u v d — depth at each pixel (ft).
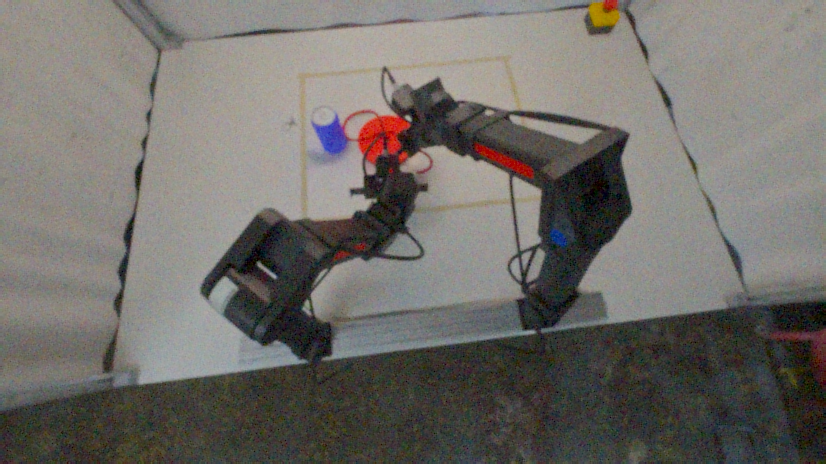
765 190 2.230
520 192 2.627
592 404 4.627
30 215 1.854
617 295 2.377
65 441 4.427
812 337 4.346
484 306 2.279
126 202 2.489
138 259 2.428
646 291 2.388
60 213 2.038
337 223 1.427
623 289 2.391
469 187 2.637
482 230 2.523
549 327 2.220
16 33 1.856
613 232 1.239
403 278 2.402
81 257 2.135
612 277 2.418
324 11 3.016
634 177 2.678
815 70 1.892
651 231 2.534
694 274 2.431
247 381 4.678
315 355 1.874
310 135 2.775
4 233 1.725
